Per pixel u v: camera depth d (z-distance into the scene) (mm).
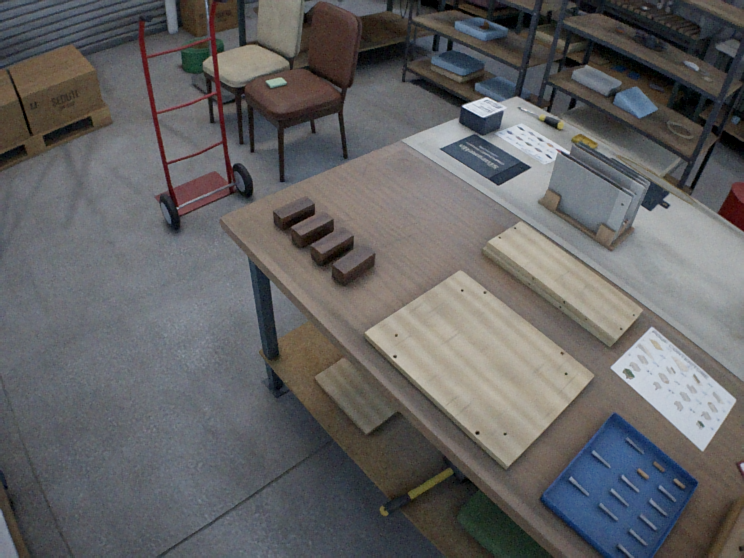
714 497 888
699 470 935
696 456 959
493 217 1475
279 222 1354
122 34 4471
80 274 2320
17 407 1775
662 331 1210
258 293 1567
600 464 944
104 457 1695
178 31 4716
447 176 1604
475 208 1498
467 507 1405
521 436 968
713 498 887
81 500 1562
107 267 2368
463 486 1537
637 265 1381
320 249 1260
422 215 1455
